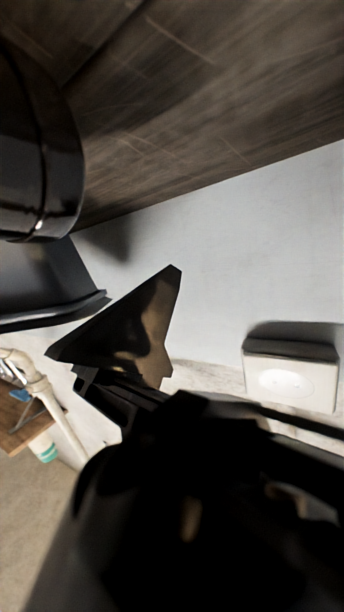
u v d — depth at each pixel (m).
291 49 0.070
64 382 0.634
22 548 0.914
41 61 0.062
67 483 1.173
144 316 0.092
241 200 0.188
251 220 0.192
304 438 0.275
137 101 0.082
